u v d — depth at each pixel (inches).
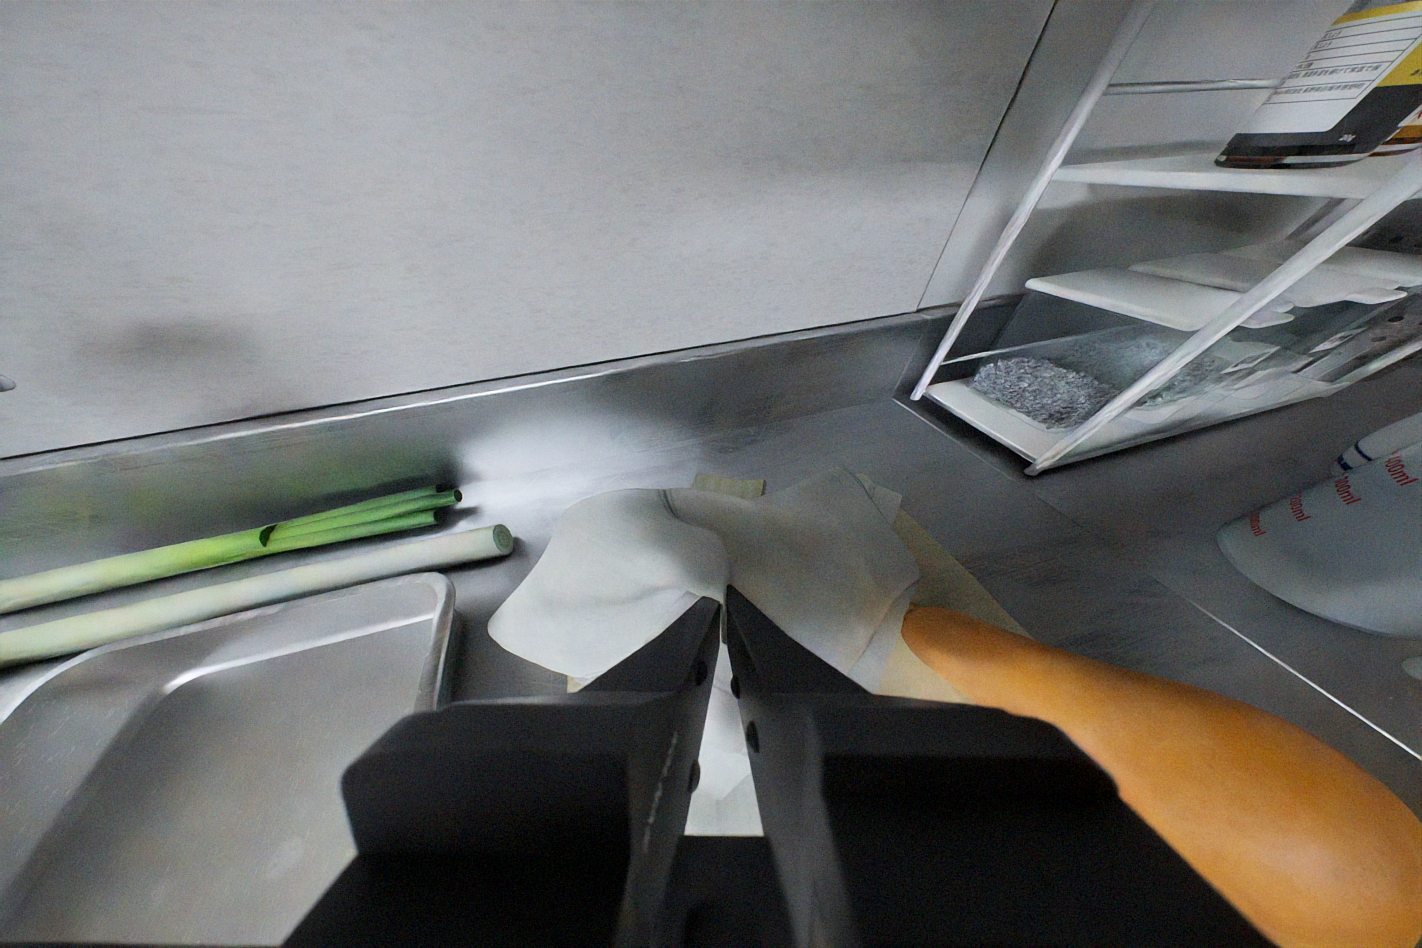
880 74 5.89
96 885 4.81
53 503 7.34
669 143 5.86
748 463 10.53
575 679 6.31
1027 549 8.02
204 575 8.45
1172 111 7.81
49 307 5.41
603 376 8.57
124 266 5.28
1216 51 7.08
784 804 2.02
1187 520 8.40
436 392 8.13
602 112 5.36
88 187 4.62
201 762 5.76
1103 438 9.84
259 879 4.79
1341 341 9.87
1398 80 4.44
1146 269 9.26
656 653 2.78
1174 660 6.27
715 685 4.10
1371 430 10.43
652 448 11.24
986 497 9.18
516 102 5.05
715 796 4.63
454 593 6.53
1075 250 10.31
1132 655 6.35
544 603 5.11
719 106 5.67
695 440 11.44
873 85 5.98
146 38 3.93
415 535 9.06
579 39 4.75
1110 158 8.30
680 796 2.41
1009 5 5.65
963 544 8.18
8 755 5.18
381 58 4.45
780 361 9.79
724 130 5.92
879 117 6.37
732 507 6.65
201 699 6.44
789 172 6.67
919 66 5.95
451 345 7.53
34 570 8.56
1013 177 8.03
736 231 7.26
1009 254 9.76
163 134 4.46
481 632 7.16
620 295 7.66
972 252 9.37
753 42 5.21
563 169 5.76
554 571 5.22
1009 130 7.21
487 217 5.98
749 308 8.80
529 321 7.57
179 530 8.79
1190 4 6.35
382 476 9.18
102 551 8.66
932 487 9.52
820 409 12.12
